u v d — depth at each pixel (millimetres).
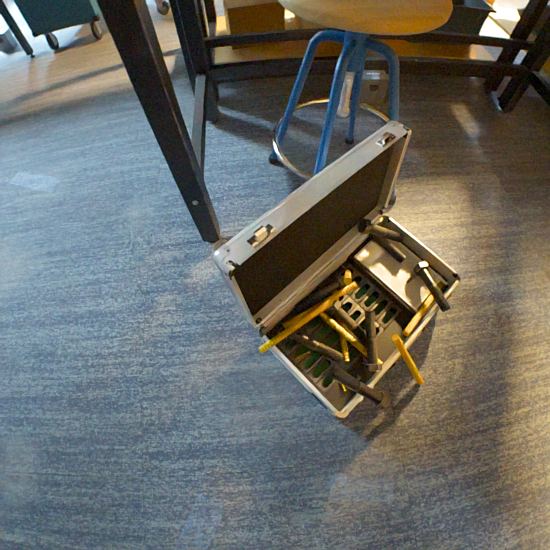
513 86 996
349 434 640
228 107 1105
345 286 744
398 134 521
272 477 605
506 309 750
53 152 1045
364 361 654
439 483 586
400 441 629
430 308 695
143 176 965
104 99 1174
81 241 864
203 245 846
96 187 954
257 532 557
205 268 817
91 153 1028
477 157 987
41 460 608
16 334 741
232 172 958
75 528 549
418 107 1101
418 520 556
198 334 742
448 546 528
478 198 908
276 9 943
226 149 1004
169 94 427
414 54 1041
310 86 1156
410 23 379
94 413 660
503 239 842
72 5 1225
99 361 713
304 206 454
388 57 529
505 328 728
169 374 701
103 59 1338
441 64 903
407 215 879
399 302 707
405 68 918
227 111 1094
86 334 742
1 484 578
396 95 595
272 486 597
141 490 591
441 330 733
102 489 588
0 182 994
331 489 592
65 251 851
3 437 626
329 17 390
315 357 703
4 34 1433
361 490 589
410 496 578
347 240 719
